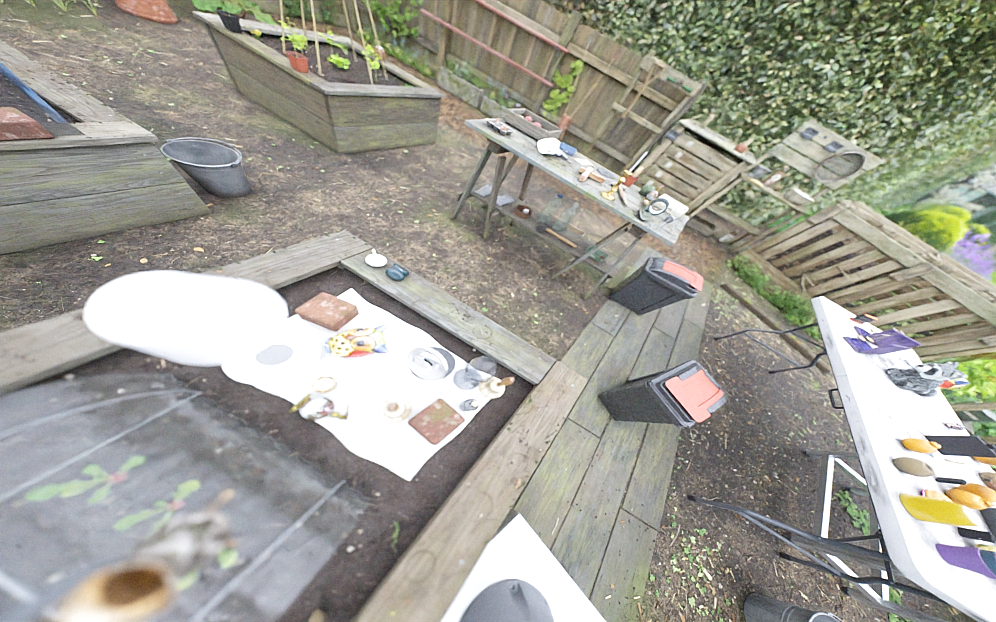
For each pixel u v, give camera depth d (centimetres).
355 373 68.0
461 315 81.6
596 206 305.4
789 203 292.3
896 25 254.7
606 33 342.7
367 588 47.7
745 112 335.8
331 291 79.3
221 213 140.9
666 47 336.2
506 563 63.1
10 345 46.3
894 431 104.9
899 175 475.9
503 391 77.7
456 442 66.6
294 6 327.5
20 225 98.0
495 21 304.5
